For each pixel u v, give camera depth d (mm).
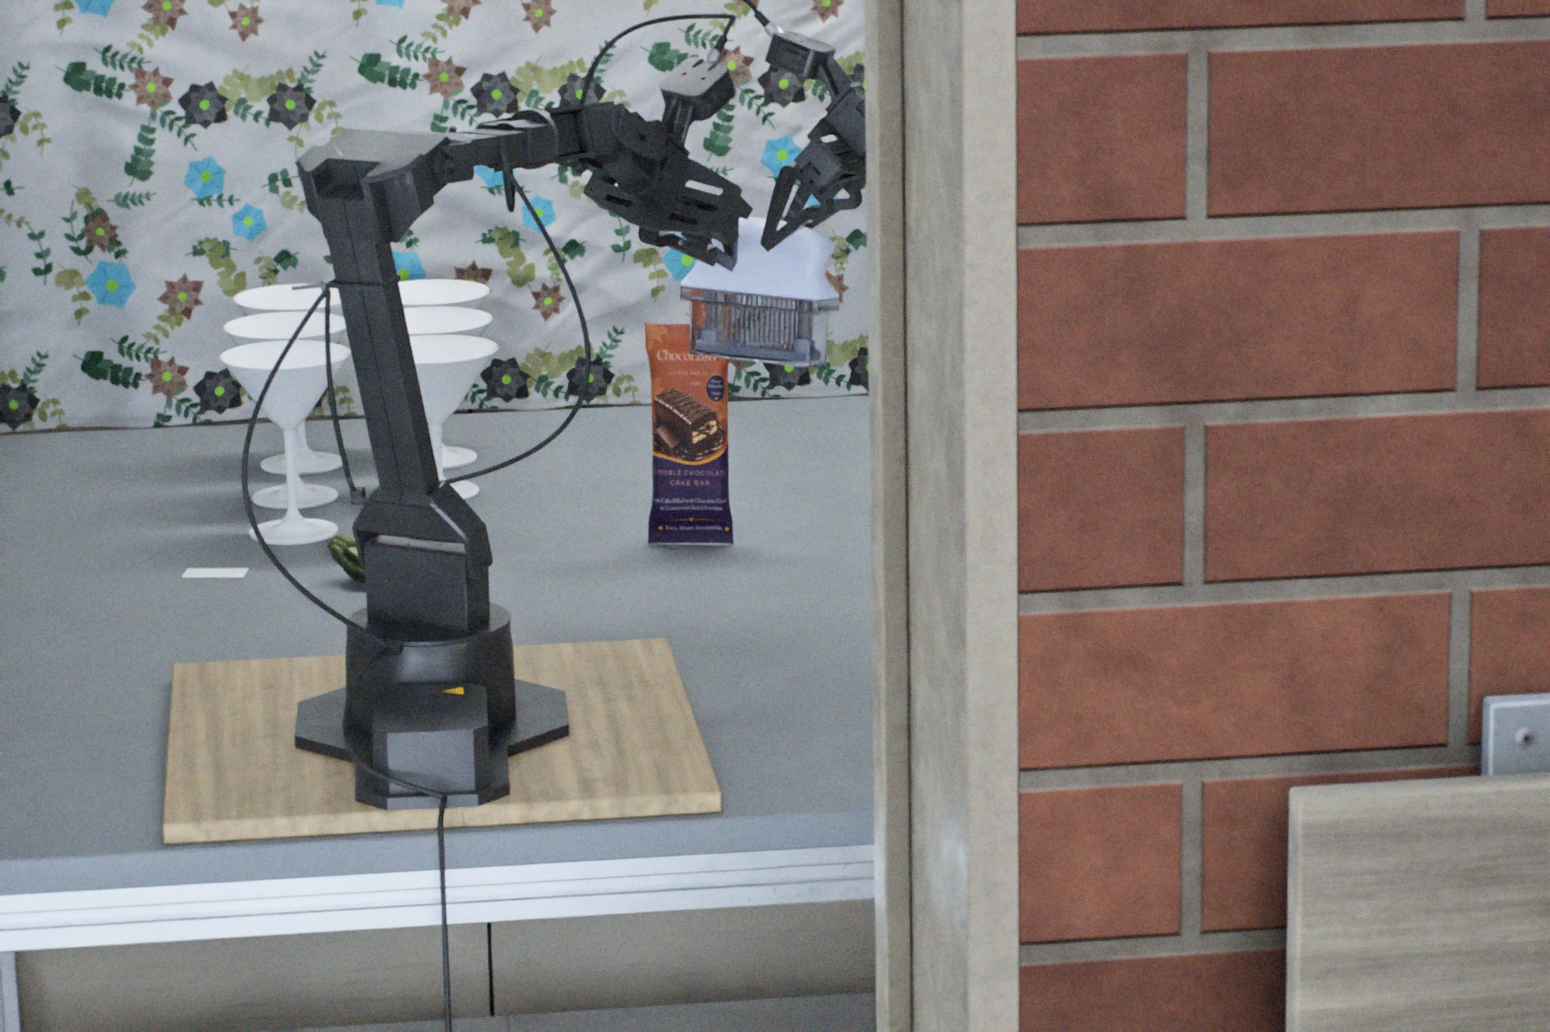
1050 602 1667
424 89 4086
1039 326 1638
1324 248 1646
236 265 4114
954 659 1696
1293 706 1692
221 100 4069
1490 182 1649
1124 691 1680
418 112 4089
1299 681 1690
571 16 4095
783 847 2939
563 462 3956
